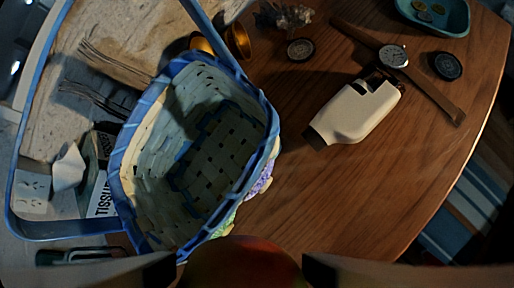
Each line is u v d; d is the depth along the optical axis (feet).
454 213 2.264
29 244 0.695
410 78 0.638
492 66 0.495
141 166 0.703
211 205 0.831
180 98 0.700
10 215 0.166
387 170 0.622
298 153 0.758
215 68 0.608
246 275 0.190
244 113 0.829
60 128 0.703
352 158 0.679
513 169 1.876
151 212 0.618
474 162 2.279
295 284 0.204
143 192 0.660
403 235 0.547
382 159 0.637
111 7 0.596
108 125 0.954
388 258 0.546
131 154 0.650
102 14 0.584
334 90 0.761
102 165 0.648
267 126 0.424
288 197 0.733
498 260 1.510
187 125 0.791
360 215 0.622
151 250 0.480
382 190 0.613
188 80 0.674
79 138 0.837
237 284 0.180
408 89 0.646
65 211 0.935
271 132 0.422
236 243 0.235
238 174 0.824
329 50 0.809
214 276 0.186
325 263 0.214
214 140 0.885
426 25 0.581
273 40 0.939
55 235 0.276
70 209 0.968
